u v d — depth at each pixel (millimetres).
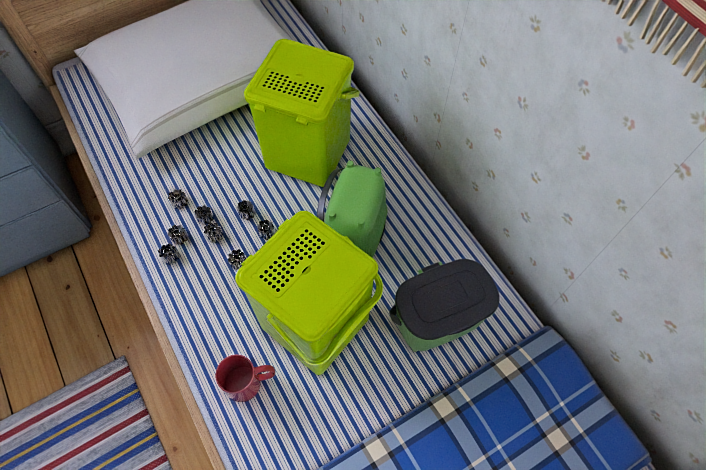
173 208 1438
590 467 1130
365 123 1579
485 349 1266
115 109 1505
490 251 1538
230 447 1160
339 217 1236
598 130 959
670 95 800
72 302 1800
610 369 1271
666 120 826
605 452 1144
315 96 1237
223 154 1523
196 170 1497
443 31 1245
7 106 1513
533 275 1387
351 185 1276
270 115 1274
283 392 1215
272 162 1454
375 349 1264
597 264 1135
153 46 1541
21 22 1551
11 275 1844
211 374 1233
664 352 1074
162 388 1670
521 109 1124
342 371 1239
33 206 1617
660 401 1158
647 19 756
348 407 1201
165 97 1461
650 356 1119
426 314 1117
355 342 1271
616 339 1196
